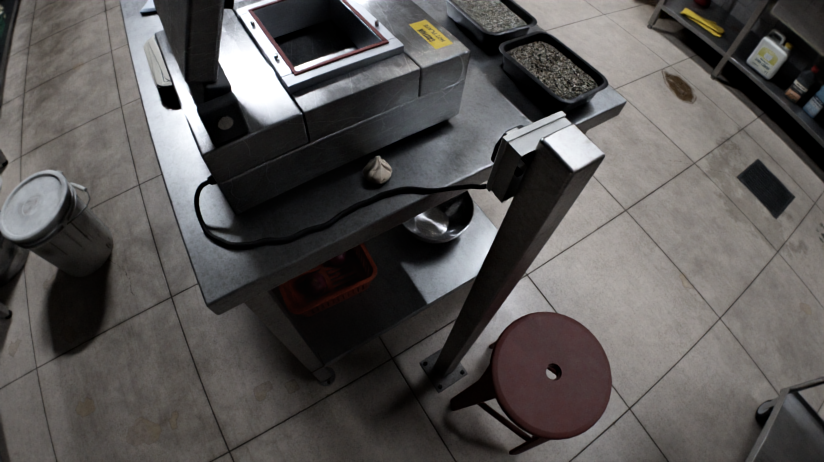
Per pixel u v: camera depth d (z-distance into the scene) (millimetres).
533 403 850
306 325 1135
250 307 601
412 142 624
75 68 1974
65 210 1160
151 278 1395
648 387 1313
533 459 1186
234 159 447
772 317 1469
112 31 2154
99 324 1292
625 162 1825
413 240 1293
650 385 1317
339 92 475
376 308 1174
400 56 516
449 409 1251
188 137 606
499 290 608
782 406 1118
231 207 507
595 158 365
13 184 1559
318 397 1243
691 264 1572
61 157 1649
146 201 1557
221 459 1125
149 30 751
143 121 1777
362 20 535
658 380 1326
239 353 1291
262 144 455
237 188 485
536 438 936
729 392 1309
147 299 1355
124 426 1137
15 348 1208
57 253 1201
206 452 1131
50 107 1813
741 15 2352
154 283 1387
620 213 1674
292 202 556
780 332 1437
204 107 384
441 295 1207
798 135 2096
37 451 1051
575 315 1433
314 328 1132
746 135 2024
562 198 398
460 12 759
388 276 1227
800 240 1684
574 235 1603
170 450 1120
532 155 396
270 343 1316
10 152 1653
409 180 587
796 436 1086
